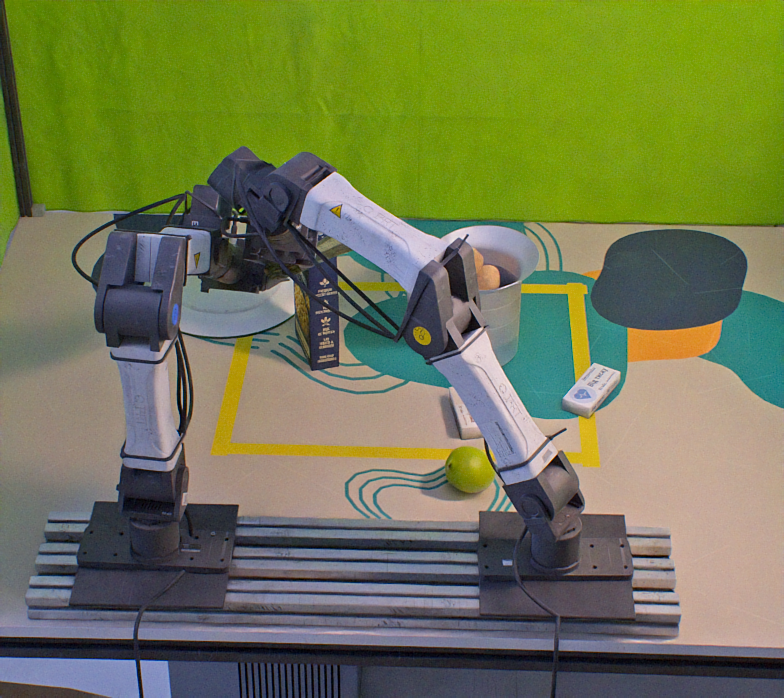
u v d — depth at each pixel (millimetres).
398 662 2365
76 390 2734
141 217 3129
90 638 2359
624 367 2783
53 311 2901
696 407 2704
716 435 2650
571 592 2319
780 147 3022
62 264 3010
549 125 3006
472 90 2977
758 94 2962
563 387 2742
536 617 2289
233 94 2995
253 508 2518
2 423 2670
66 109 3023
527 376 2764
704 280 2976
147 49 2953
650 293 2946
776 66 2932
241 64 2963
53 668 2913
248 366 2783
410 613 2314
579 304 2919
